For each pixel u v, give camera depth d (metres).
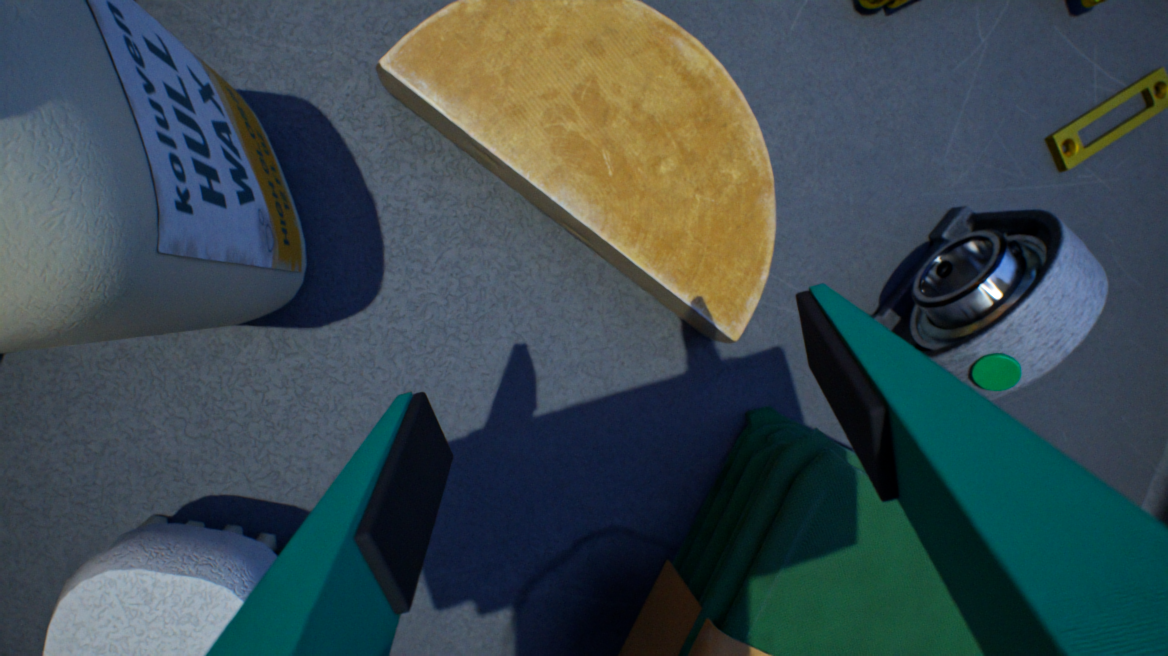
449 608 0.260
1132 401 0.306
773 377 0.276
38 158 0.097
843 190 0.275
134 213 0.114
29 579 0.235
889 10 0.273
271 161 0.215
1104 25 0.290
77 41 0.110
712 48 0.262
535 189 0.228
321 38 0.238
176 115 0.142
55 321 0.112
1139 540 0.053
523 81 0.222
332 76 0.240
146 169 0.120
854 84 0.272
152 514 0.240
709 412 0.272
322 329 0.245
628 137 0.229
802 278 0.275
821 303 0.100
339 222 0.244
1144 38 0.293
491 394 0.257
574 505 0.266
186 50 0.175
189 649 0.188
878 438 0.079
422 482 0.102
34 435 0.232
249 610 0.075
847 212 0.276
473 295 0.253
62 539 0.236
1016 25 0.283
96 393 0.234
